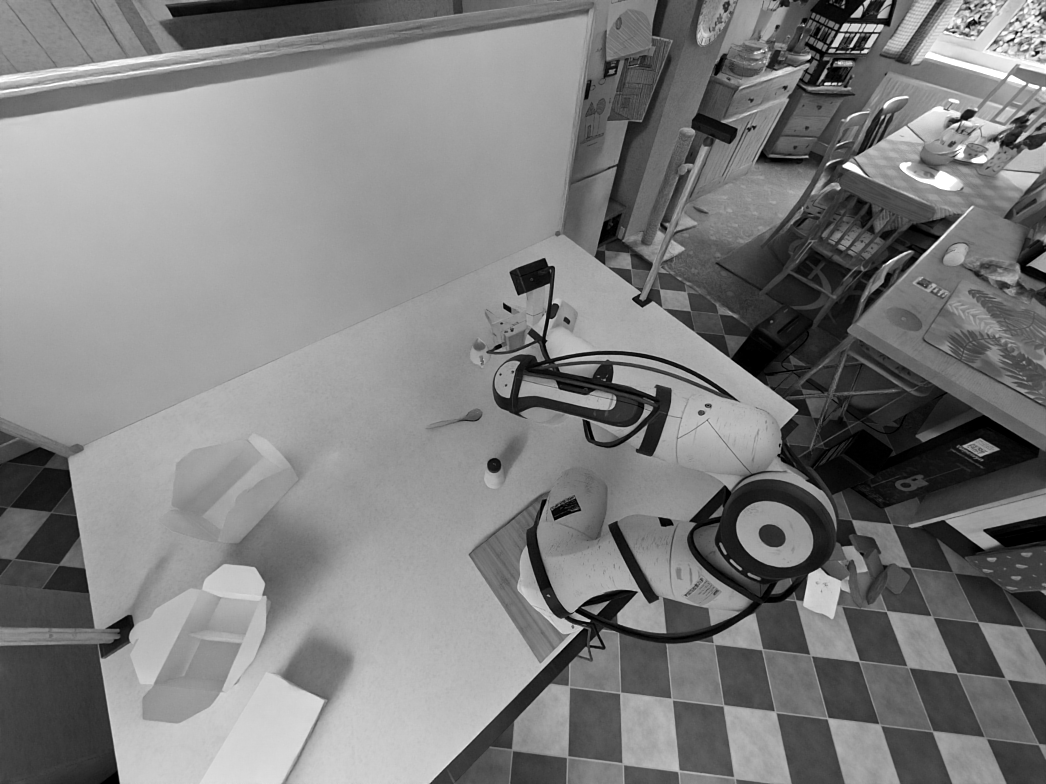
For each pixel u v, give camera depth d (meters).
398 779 0.723
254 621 0.792
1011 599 1.672
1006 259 1.554
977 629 1.599
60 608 1.121
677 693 1.429
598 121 1.935
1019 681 1.503
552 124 1.314
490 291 1.501
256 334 1.160
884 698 1.452
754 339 2.099
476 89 1.072
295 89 0.830
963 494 1.699
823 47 3.215
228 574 0.837
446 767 0.738
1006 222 1.719
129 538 0.936
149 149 0.754
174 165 0.792
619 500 1.051
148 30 1.235
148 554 0.918
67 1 1.111
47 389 0.921
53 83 0.623
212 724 0.754
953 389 1.179
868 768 1.337
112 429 1.084
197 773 0.715
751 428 0.454
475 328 1.386
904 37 3.222
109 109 0.689
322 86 0.855
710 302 2.670
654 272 1.377
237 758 0.692
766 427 0.452
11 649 0.950
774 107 3.142
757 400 1.266
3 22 1.071
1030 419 1.102
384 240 1.214
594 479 0.667
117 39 1.209
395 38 0.878
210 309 1.029
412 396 1.208
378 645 0.839
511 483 1.063
